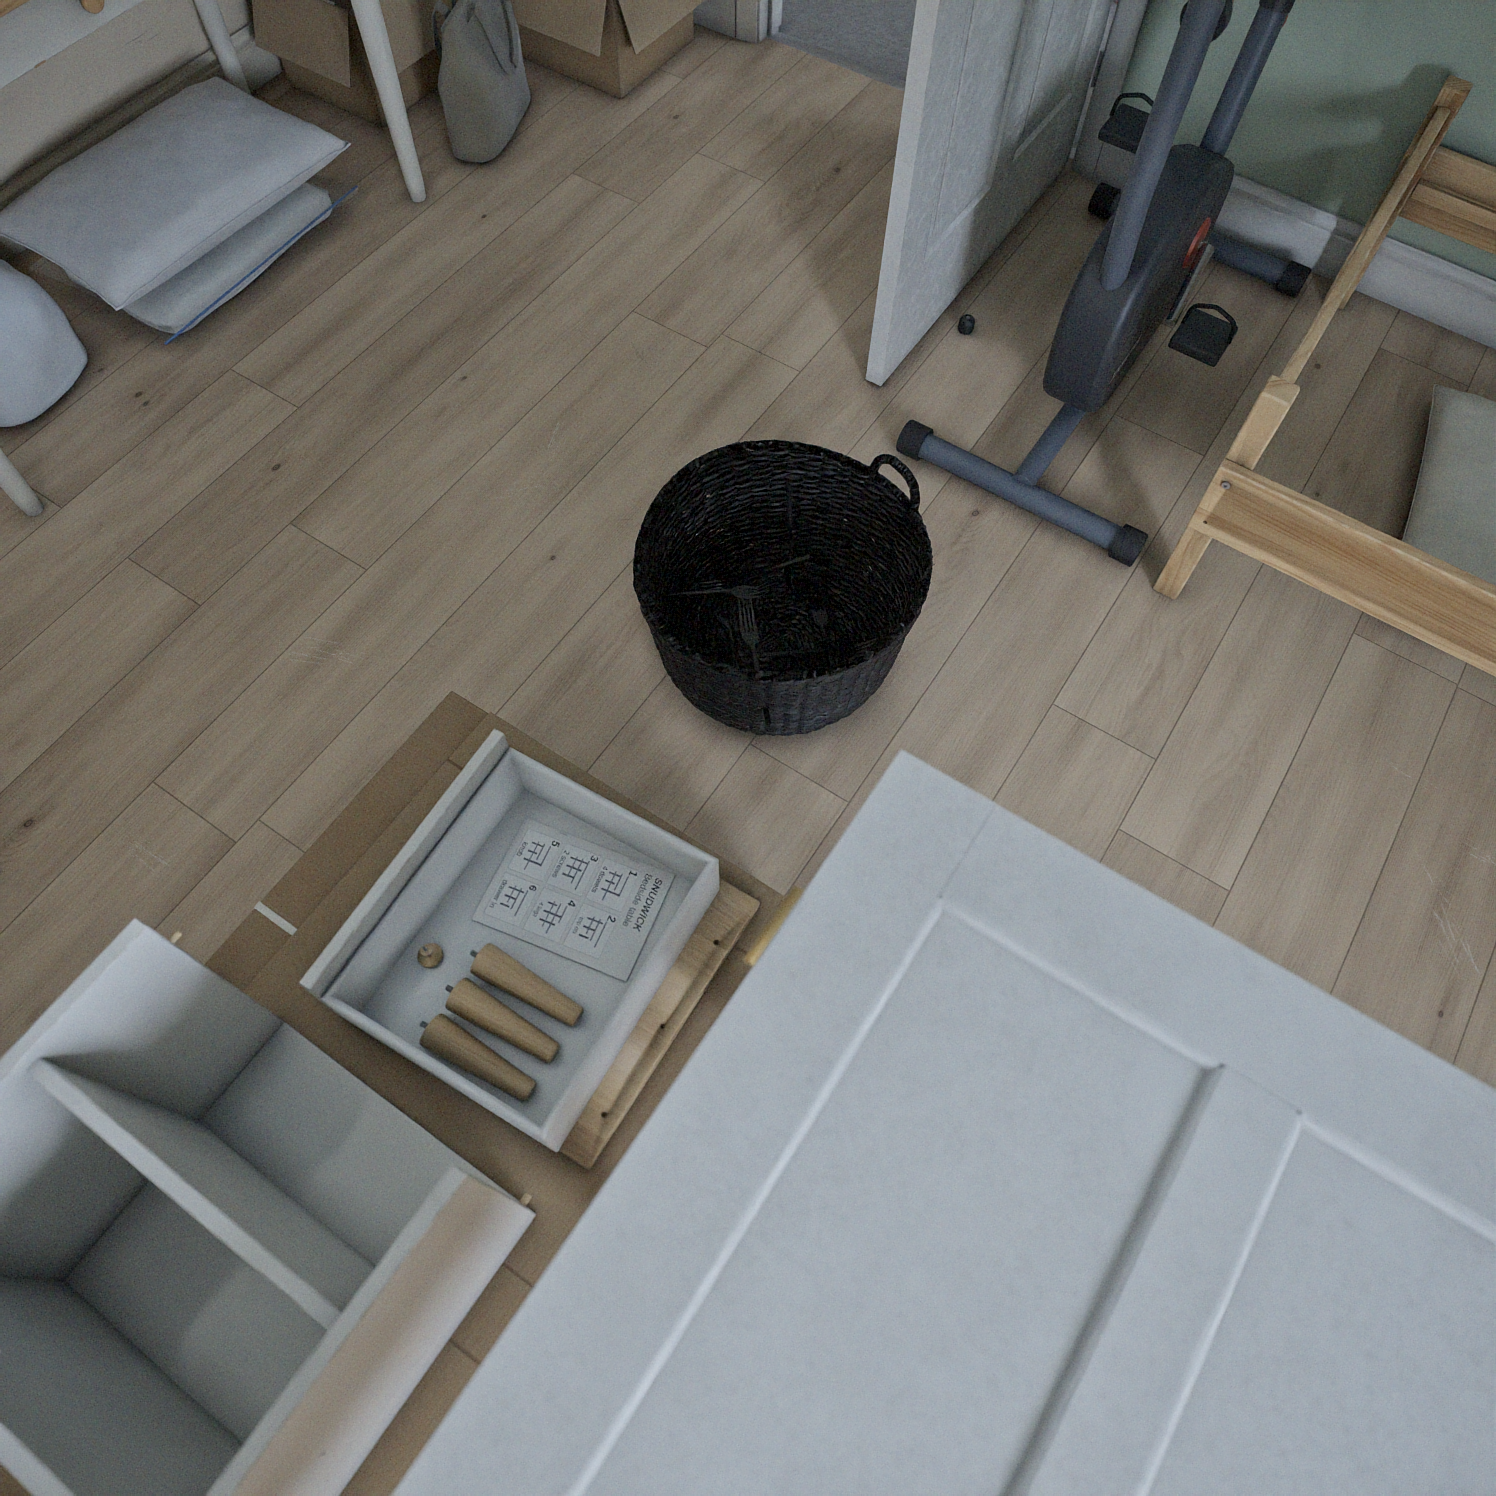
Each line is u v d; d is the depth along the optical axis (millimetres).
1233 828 1750
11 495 1952
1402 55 1983
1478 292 2200
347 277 2310
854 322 2265
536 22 2503
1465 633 1624
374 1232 1223
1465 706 1860
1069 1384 765
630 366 2198
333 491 2042
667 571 1823
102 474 2056
